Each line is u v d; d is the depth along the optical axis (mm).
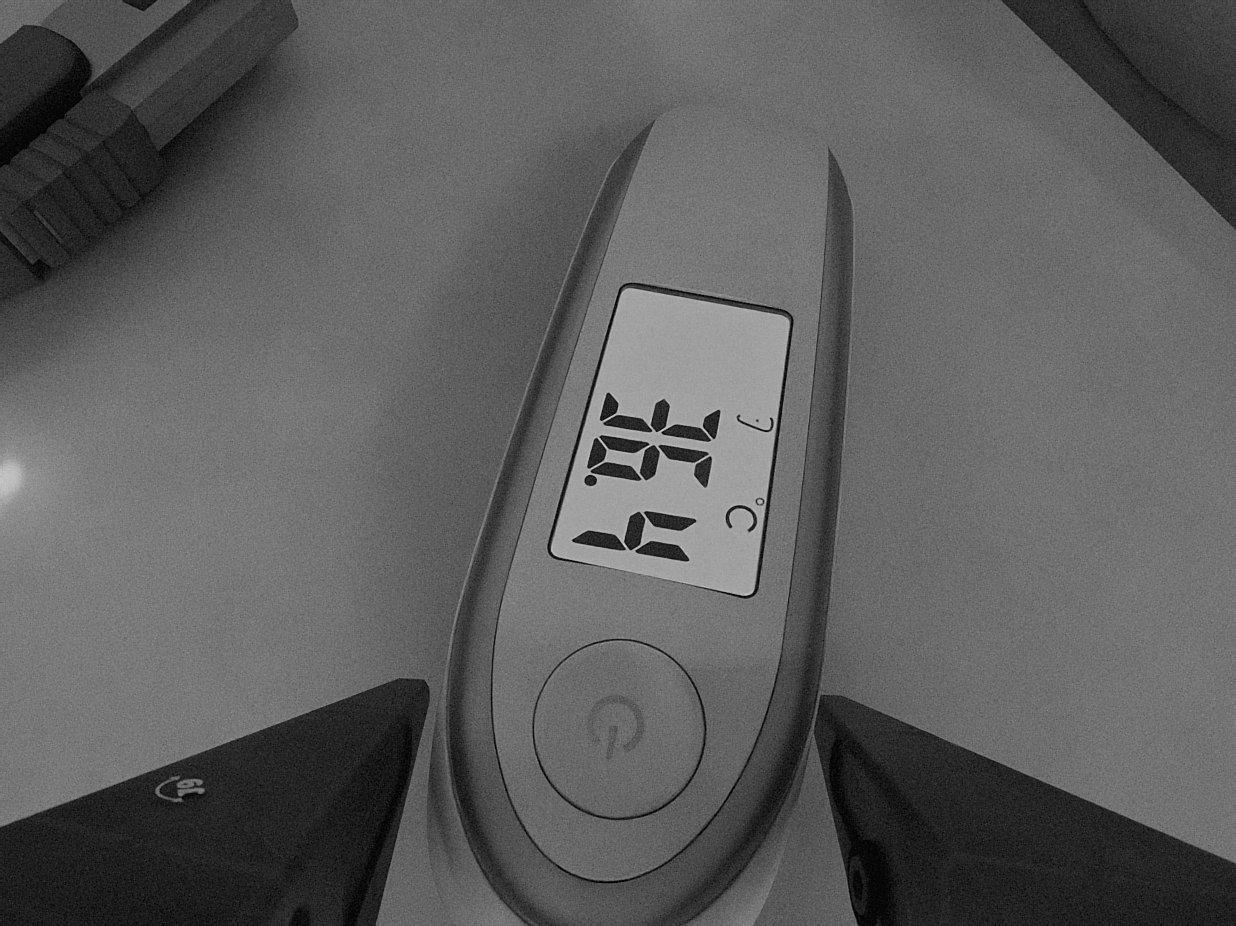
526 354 154
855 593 135
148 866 56
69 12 166
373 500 142
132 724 126
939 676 130
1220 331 157
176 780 70
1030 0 247
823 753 97
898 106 181
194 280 161
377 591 135
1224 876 60
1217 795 122
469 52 188
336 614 134
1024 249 164
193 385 151
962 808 71
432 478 144
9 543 139
